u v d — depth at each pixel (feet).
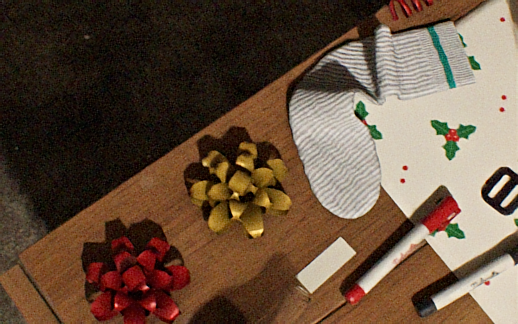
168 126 6.007
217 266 3.176
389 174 3.267
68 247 3.196
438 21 3.436
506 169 3.259
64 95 6.071
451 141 3.299
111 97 6.065
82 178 5.908
